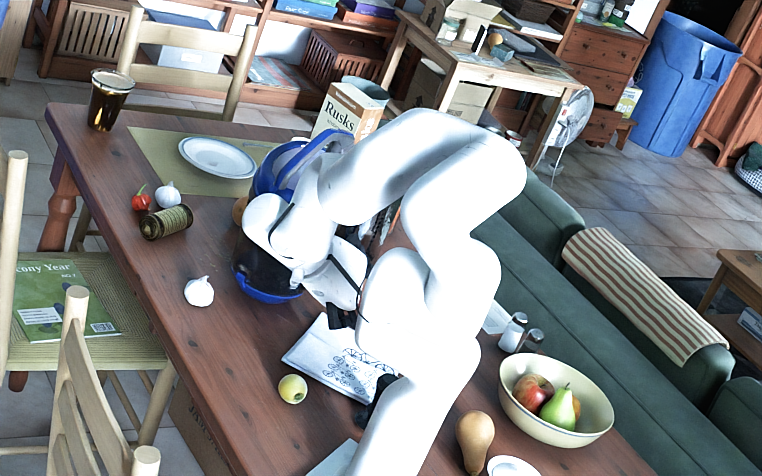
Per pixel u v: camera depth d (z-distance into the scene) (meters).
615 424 2.119
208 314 1.807
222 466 2.486
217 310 1.829
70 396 1.510
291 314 1.917
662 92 6.569
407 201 1.185
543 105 5.482
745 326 4.365
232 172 2.301
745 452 2.120
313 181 1.502
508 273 2.393
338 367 1.805
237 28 4.848
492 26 5.263
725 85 7.058
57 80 4.126
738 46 6.996
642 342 2.337
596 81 5.976
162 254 1.912
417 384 1.422
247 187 2.280
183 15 4.656
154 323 1.761
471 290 1.235
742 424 2.131
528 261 2.430
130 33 2.614
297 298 1.973
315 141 1.824
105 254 2.381
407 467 1.473
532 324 2.313
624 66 6.039
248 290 1.884
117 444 1.312
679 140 6.712
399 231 2.405
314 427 1.656
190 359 1.676
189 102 4.468
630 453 1.971
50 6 4.206
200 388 1.627
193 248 1.975
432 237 1.172
